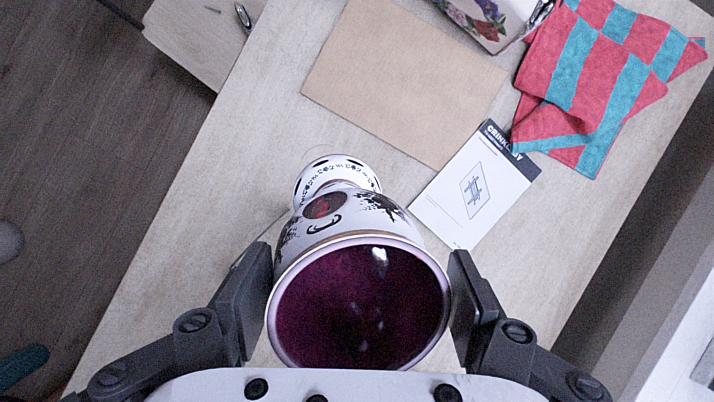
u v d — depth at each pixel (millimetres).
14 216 1225
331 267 195
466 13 506
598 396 87
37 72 1192
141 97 1225
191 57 805
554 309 605
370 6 534
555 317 606
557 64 549
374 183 237
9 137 1203
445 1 514
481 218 577
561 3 429
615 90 539
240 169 544
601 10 563
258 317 127
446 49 548
